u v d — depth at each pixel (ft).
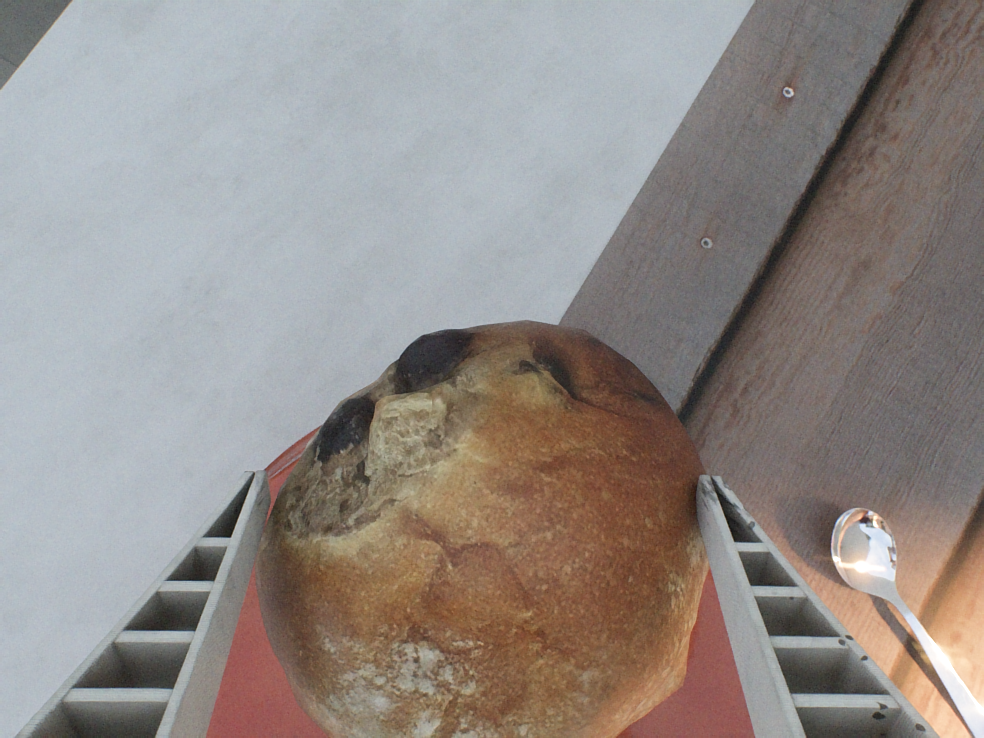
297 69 1.832
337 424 0.524
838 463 1.688
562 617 0.464
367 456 0.491
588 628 0.467
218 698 0.883
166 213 1.761
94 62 1.824
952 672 1.595
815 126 1.831
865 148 1.823
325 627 0.481
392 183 1.786
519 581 0.458
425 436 0.472
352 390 1.697
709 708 0.894
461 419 0.471
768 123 1.829
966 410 1.715
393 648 0.477
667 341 1.729
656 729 0.874
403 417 0.473
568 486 0.466
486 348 0.515
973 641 1.627
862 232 1.785
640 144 1.817
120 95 1.811
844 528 1.617
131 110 1.805
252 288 1.734
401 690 0.477
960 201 1.804
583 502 0.466
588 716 0.489
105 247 1.744
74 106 1.803
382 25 1.858
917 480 1.685
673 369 1.718
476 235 1.768
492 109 1.825
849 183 1.806
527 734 0.483
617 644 0.479
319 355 1.710
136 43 1.835
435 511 0.464
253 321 1.721
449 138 1.809
